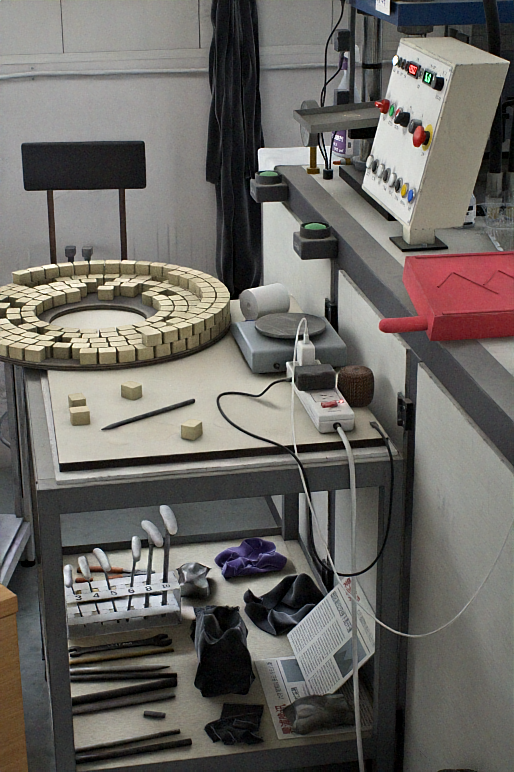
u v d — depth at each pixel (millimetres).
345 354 2680
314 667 2763
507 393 2016
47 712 3215
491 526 2023
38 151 3932
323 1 4134
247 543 3257
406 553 2502
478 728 2150
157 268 3143
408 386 2412
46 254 4248
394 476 2379
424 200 2536
